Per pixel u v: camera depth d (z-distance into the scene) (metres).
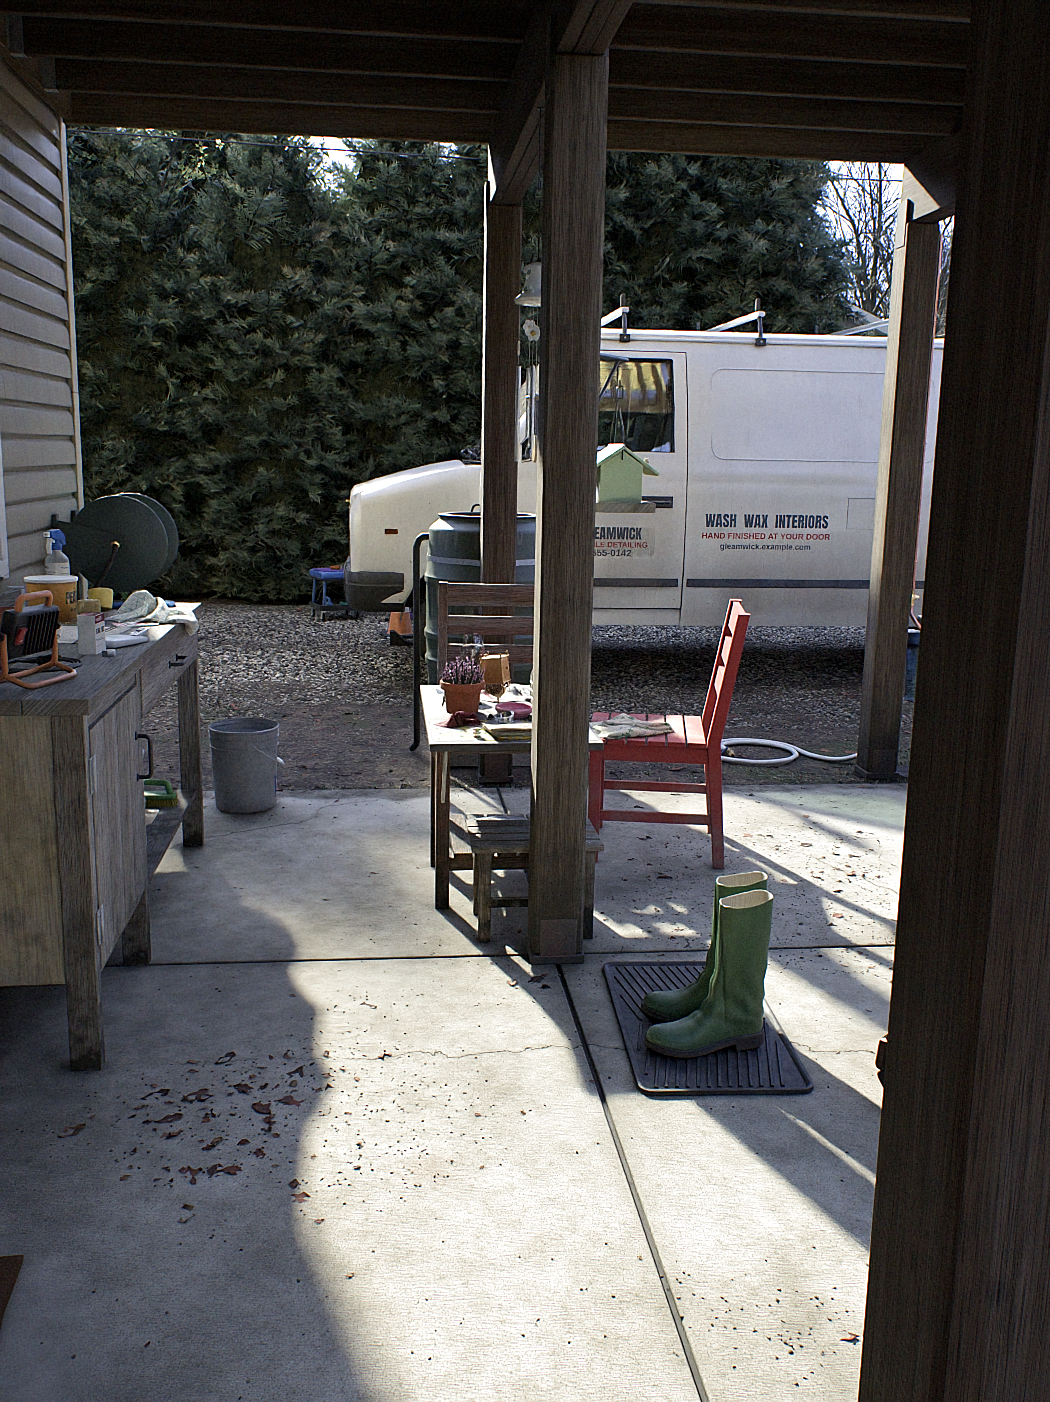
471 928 3.727
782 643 9.582
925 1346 0.955
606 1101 2.758
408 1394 1.887
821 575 7.395
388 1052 2.953
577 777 3.384
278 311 10.838
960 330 0.892
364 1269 2.172
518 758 5.654
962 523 0.890
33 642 2.817
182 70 4.403
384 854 4.390
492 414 5.070
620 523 7.197
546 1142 2.582
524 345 10.855
